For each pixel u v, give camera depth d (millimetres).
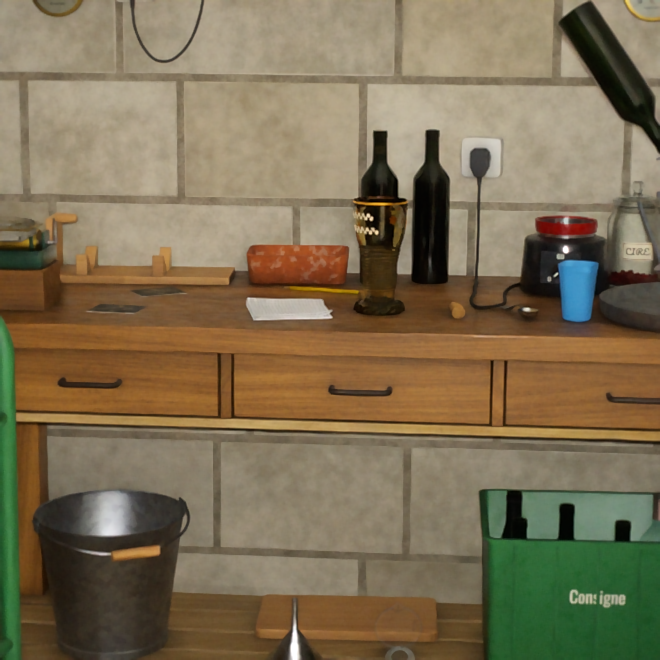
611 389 2863
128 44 3406
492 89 3356
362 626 3335
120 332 2890
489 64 3347
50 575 3210
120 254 3494
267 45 3380
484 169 3326
